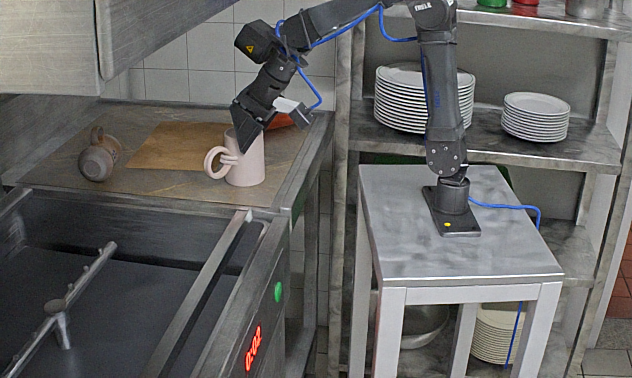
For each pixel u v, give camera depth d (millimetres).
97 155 1271
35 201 1280
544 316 1041
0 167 1333
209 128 1586
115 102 1764
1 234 1244
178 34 584
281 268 1153
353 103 1841
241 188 1292
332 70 1887
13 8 449
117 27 460
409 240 1099
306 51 1179
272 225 1172
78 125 1619
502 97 1831
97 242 1295
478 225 1127
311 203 1754
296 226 2141
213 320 1116
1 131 1323
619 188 1511
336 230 1706
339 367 1918
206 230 1231
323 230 2130
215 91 1980
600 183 1887
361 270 1456
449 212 1157
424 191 1247
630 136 1448
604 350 2142
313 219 1775
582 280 1647
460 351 1577
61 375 964
